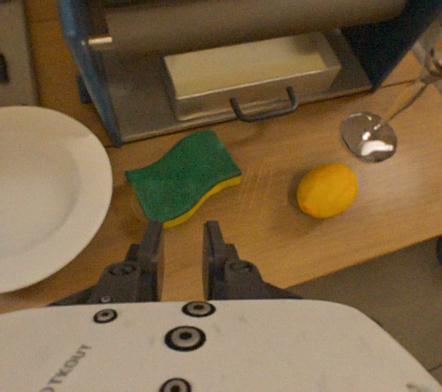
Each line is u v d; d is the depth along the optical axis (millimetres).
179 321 65
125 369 50
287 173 348
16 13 377
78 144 292
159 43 253
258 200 333
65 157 295
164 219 287
